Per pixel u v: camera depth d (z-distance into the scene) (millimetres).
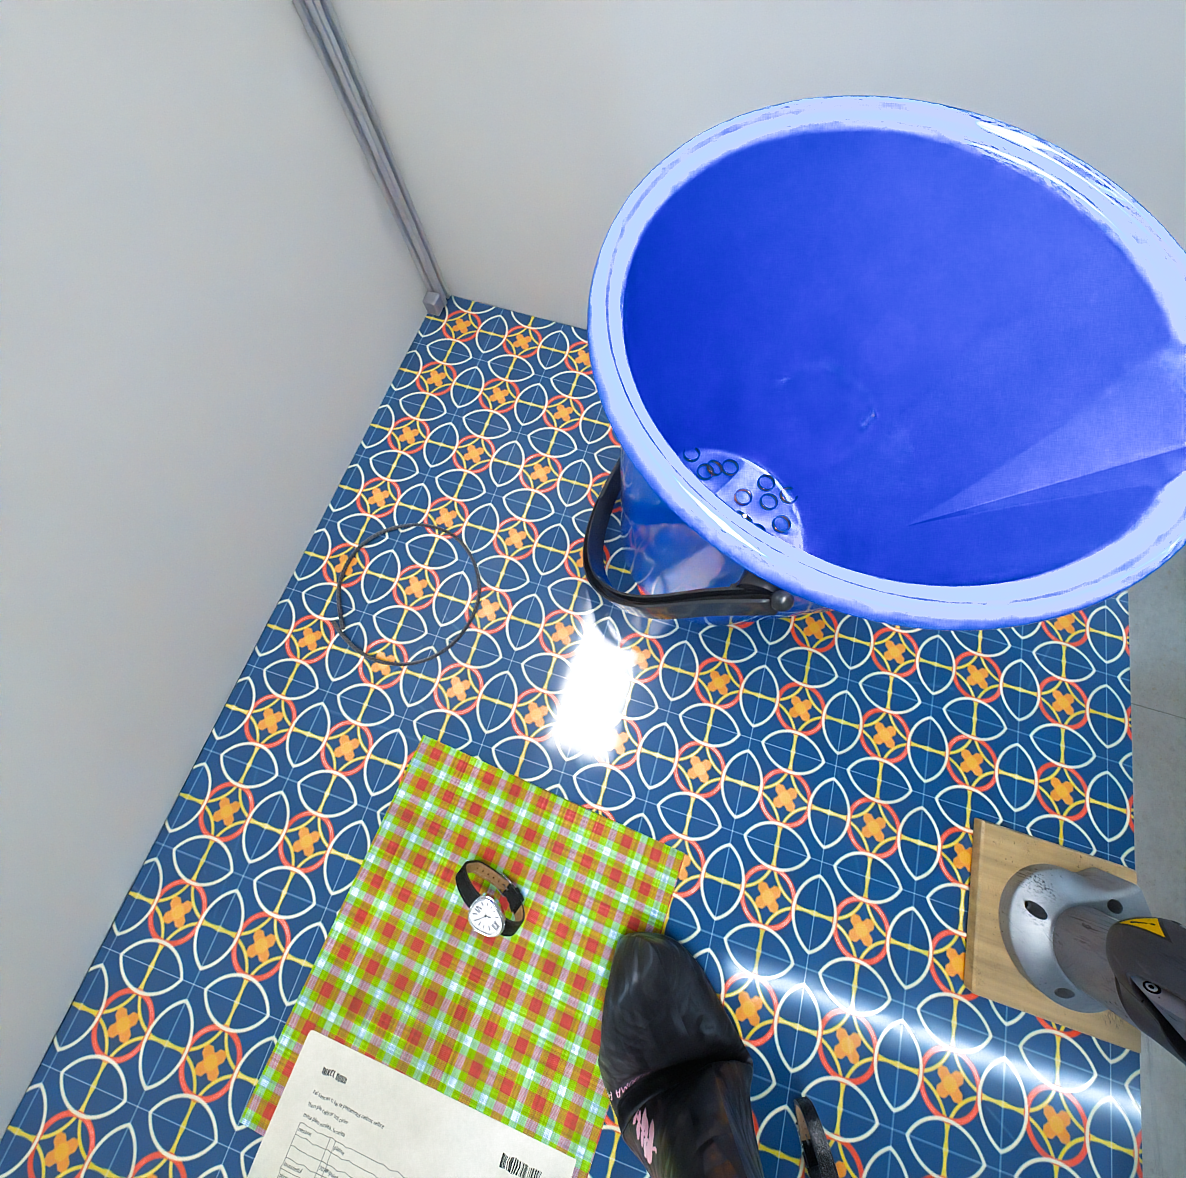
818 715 363
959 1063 301
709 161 171
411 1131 290
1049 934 295
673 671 373
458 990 311
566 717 363
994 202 183
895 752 355
